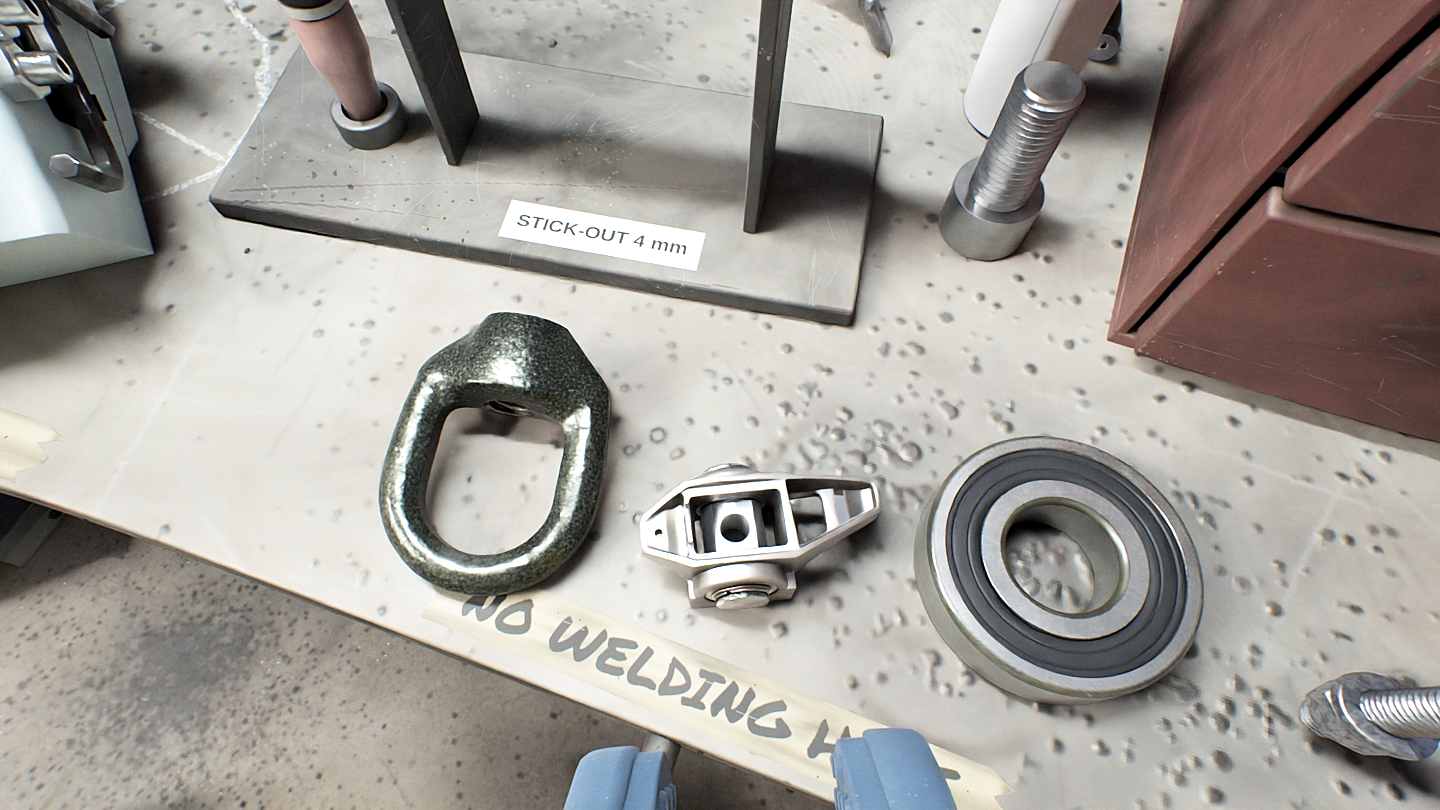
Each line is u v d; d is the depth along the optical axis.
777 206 0.289
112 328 0.277
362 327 0.278
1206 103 0.262
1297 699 0.226
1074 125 0.319
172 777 1.047
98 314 0.280
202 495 0.251
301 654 1.111
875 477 0.254
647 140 0.302
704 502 0.228
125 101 0.312
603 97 0.312
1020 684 0.213
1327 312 0.222
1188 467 0.255
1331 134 0.188
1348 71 0.180
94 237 0.254
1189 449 0.258
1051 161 0.311
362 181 0.293
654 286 0.279
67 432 0.260
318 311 0.280
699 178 0.294
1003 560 0.222
